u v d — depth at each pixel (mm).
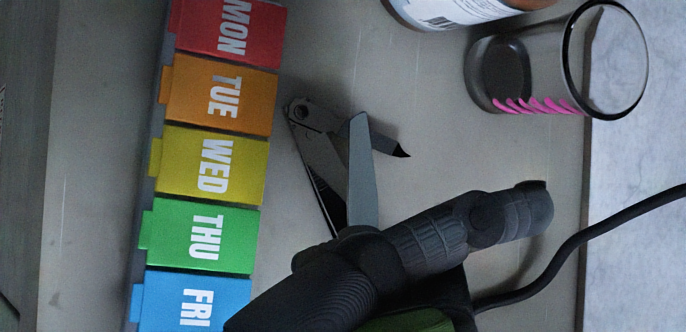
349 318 211
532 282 407
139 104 323
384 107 376
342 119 358
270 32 321
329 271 218
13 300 478
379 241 226
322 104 361
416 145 384
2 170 560
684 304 465
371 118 372
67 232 310
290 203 354
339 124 358
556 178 426
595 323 431
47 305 308
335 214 356
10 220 508
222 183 312
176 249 304
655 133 452
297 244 355
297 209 355
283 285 216
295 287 214
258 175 319
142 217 298
